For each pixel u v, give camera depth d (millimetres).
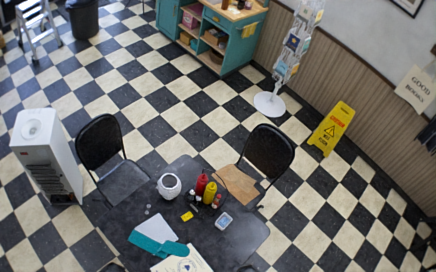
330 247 2462
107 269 1617
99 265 2010
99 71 3220
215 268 1505
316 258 2378
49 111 1651
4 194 2110
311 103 3362
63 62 3214
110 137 1902
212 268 1502
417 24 1929
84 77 3125
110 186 1960
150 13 4126
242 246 1610
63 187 1929
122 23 3866
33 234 1995
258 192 2157
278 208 2623
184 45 3590
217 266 1514
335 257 2406
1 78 2882
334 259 2392
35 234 2001
